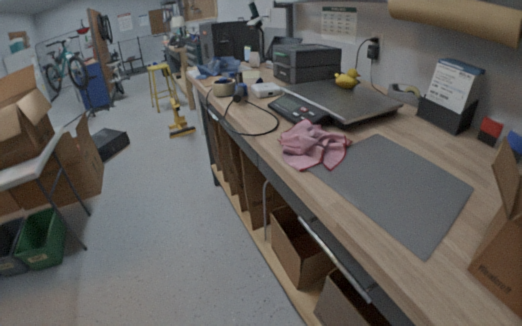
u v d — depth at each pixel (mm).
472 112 593
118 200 1744
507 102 502
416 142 565
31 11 4116
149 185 1896
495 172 200
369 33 962
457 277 249
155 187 1871
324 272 919
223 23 1720
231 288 1149
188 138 2550
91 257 1277
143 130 2812
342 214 381
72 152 1522
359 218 370
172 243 1402
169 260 1296
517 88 454
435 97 640
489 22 376
